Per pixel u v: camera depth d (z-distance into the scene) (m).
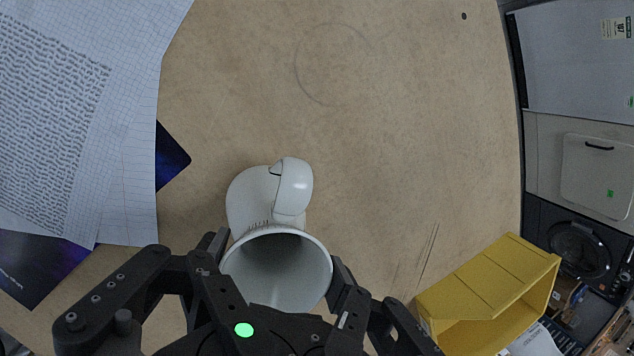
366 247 0.288
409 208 0.288
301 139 0.227
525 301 0.381
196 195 0.215
